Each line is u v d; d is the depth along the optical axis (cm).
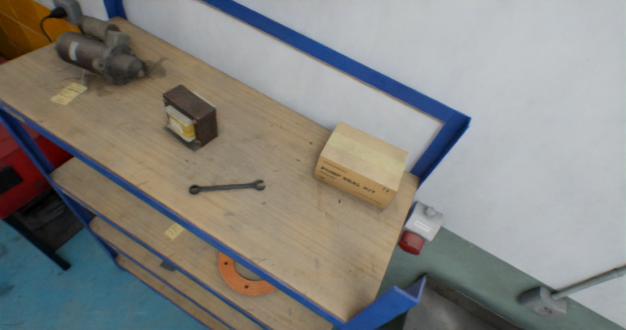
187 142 81.1
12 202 130.1
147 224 109.8
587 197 72.7
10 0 139.9
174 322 175.4
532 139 70.2
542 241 86.8
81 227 175.7
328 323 102.0
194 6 92.2
